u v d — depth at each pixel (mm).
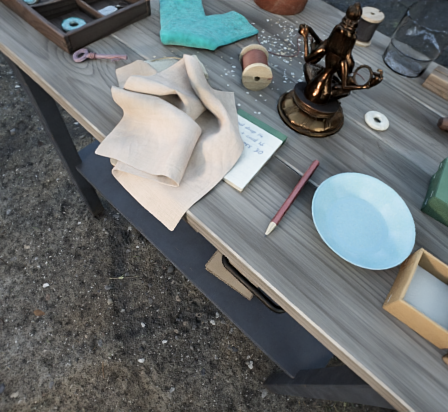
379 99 468
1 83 1412
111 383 879
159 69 419
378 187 359
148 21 500
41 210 1122
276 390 823
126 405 856
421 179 397
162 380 902
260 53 423
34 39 444
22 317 934
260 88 436
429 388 271
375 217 352
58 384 860
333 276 315
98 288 1012
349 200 360
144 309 997
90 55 429
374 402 388
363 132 426
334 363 982
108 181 882
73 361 894
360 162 397
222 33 488
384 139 425
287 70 474
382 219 352
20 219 1093
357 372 289
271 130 395
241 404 894
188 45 463
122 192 870
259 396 911
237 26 505
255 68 407
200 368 931
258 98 434
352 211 353
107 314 975
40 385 854
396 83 497
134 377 896
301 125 402
